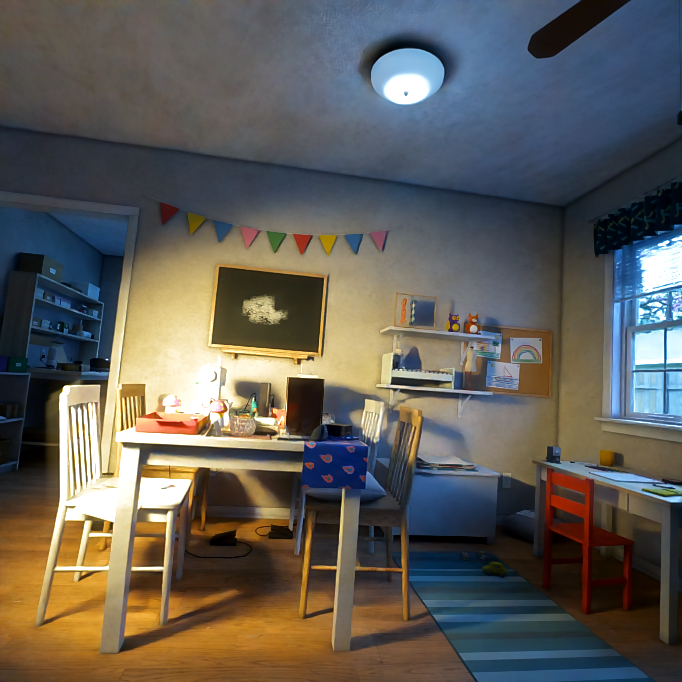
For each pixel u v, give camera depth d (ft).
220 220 10.495
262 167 10.754
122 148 10.278
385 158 10.121
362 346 10.779
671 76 6.914
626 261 9.644
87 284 17.417
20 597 5.856
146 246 10.186
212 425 5.378
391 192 11.214
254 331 10.347
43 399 16.337
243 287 10.390
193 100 8.479
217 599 6.235
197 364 10.150
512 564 8.364
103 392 16.436
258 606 6.130
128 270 10.028
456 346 11.150
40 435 13.467
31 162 9.943
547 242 11.782
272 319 10.434
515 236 11.650
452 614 6.270
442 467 9.487
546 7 5.872
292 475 10.278
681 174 8.044
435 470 9.319
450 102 7.983
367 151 9.876
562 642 5.729
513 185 10.942
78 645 4.948
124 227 16.442
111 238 17.963
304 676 4.730
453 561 8.265
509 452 11.142
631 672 5.170
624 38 6.267
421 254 11.204
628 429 9.082
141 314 10.049
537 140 8.950
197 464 5.210
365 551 8.495
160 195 10.326
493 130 8.729
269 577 7.063
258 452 5.328
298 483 10.284
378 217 11.107
